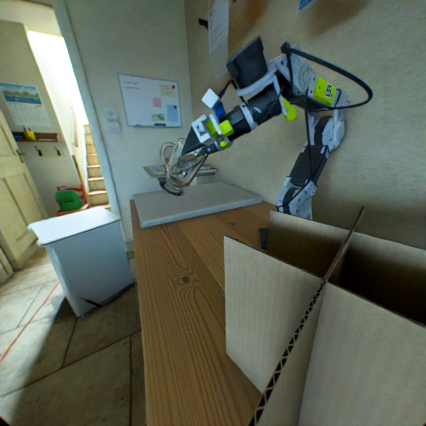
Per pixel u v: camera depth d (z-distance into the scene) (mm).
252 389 241
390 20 472
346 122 584
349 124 578
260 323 201
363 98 537
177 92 1640
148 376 257
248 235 627
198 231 665
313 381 170
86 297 1148
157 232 665
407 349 111
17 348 1036
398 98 477
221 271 455
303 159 524
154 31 1452
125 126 1544
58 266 1004
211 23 923
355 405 146
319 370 161
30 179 2084
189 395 238
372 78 514
